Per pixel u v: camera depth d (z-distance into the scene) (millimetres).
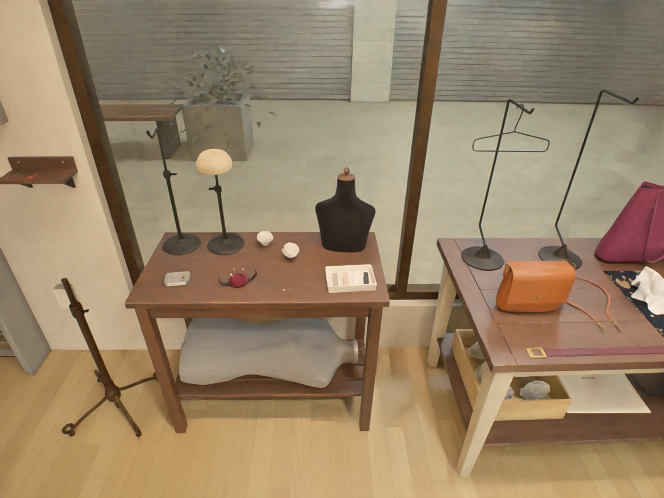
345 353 1833
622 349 1303
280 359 1732
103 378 1820
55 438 1809
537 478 1696
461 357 1856
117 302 2068
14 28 1391
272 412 1945
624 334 1362
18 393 1998
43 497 1599
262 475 1697
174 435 1837
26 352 2036
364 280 1489
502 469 1728
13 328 1949
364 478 1693
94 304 2071
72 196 1744
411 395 2035
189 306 1415
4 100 1521
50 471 1686
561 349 1301
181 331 2187
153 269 1559
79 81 1541
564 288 1373
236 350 1749
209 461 1742
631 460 1759
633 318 1427
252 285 1489
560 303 1433
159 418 1906
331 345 1829
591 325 1397
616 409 1720
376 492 1647
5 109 1539
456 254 1743
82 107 1593
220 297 1432
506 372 1325
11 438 1801
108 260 1928
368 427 1854
